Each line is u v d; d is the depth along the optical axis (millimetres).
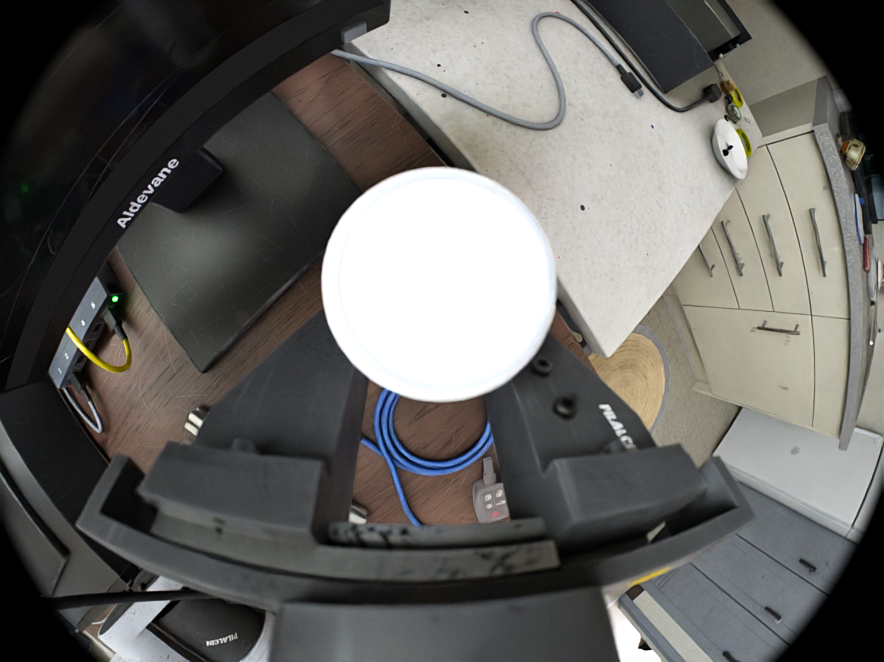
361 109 237
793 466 887
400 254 53
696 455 1424
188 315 221
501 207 54
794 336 591
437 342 54
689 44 197
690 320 1060
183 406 238
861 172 221
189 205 209
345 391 70
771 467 1007
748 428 1301
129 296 215
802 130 279
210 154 191
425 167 254
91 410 213
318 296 252
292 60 116
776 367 718
